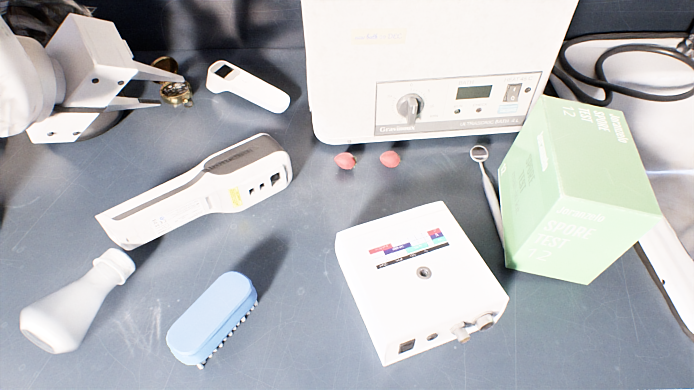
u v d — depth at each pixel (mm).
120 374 414
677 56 713
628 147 431
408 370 411
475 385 401
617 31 778
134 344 433
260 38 779
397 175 579
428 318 386
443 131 599
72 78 406
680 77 695
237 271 486
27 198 564
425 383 403
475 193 555
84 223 535
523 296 459
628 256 489
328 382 405
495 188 560
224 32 770
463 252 432
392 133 597
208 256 500
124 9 737
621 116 463
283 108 653
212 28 764
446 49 508
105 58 401
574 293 460
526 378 404
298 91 706
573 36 784
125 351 428
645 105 725
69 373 415
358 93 544
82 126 468
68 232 526
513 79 546
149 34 771
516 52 518
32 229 530
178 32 769
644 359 413
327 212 539
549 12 484
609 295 458
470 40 502
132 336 438
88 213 545
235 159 512
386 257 429
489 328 437
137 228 473
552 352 419
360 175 580
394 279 413
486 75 537
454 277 413
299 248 505
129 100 525
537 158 444
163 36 774
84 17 404
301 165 595
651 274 472
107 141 634
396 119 579
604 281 469
